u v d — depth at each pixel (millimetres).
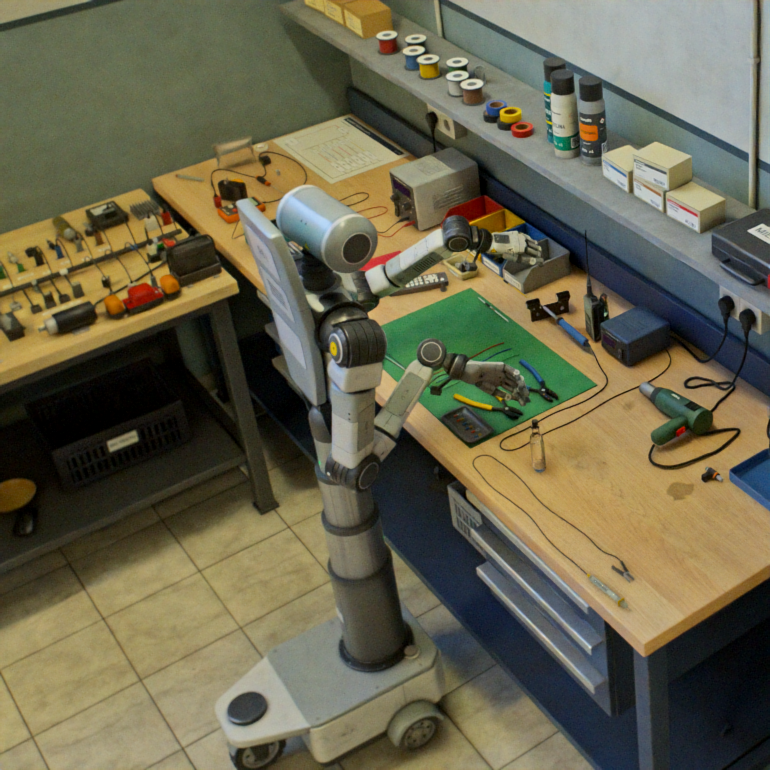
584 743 3334
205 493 4463
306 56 4636
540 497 3068
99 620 4000
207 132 4519
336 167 4466
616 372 3460
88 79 4195
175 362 4686
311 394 3050
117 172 4377
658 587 2821
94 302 3855
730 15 2994
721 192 3222
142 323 3788
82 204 4346
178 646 3904
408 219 4096
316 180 4395
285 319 3006
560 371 3466
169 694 3757
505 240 3468
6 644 3932
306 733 3392
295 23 4560
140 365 4417
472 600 3750
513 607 3192
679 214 3095
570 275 3859
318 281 2977
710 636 3174
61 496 4113
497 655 3580
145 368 4435
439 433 3274
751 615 3251
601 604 2787
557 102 3312
